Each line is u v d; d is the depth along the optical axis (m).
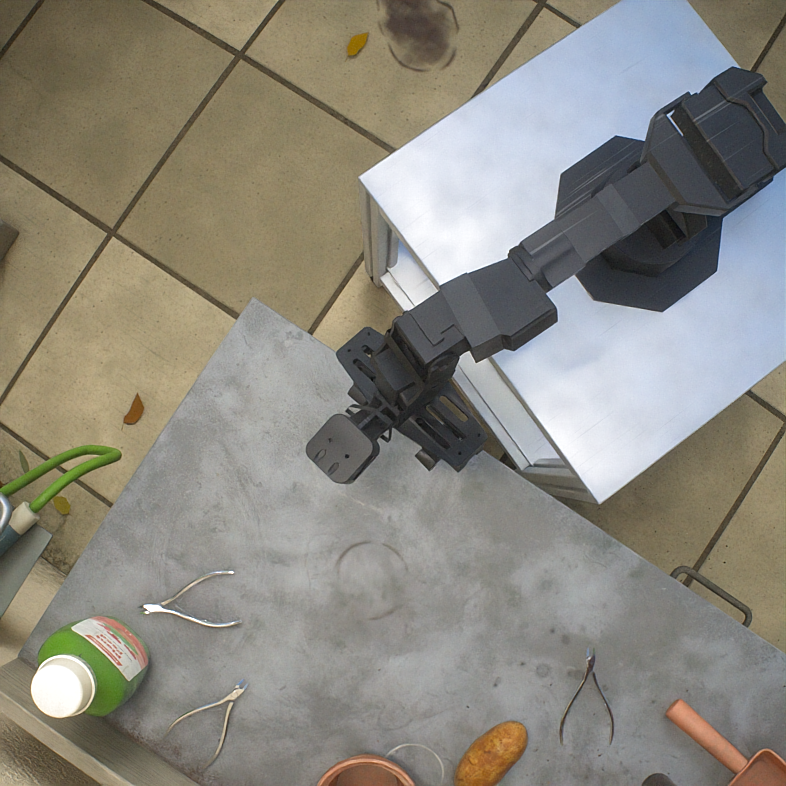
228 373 1.278
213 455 1.275
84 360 2.118
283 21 2.149
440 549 1.273
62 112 2.138
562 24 2.156
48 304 2.123
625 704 1.268
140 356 2.120
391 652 1.268
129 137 2.137
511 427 1.969
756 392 2.129
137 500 1.272
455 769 1.263
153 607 1.258
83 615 1.266
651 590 1.274
